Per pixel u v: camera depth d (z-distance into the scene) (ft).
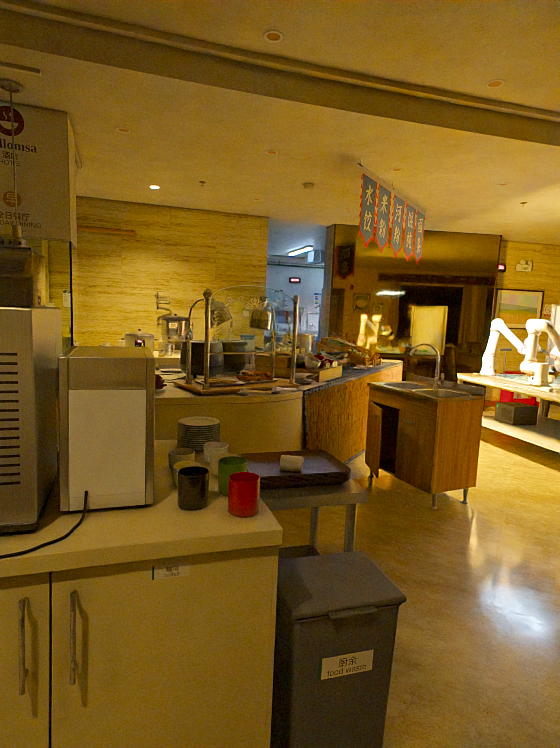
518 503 12.596
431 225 22.209
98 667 3.587
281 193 17.349
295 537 10.107
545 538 10.645
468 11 7.723
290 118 10.701
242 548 3.730
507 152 12.378
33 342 3.397
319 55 9.112
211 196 18.277
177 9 7.950
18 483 3.478
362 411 16.226
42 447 3.777
